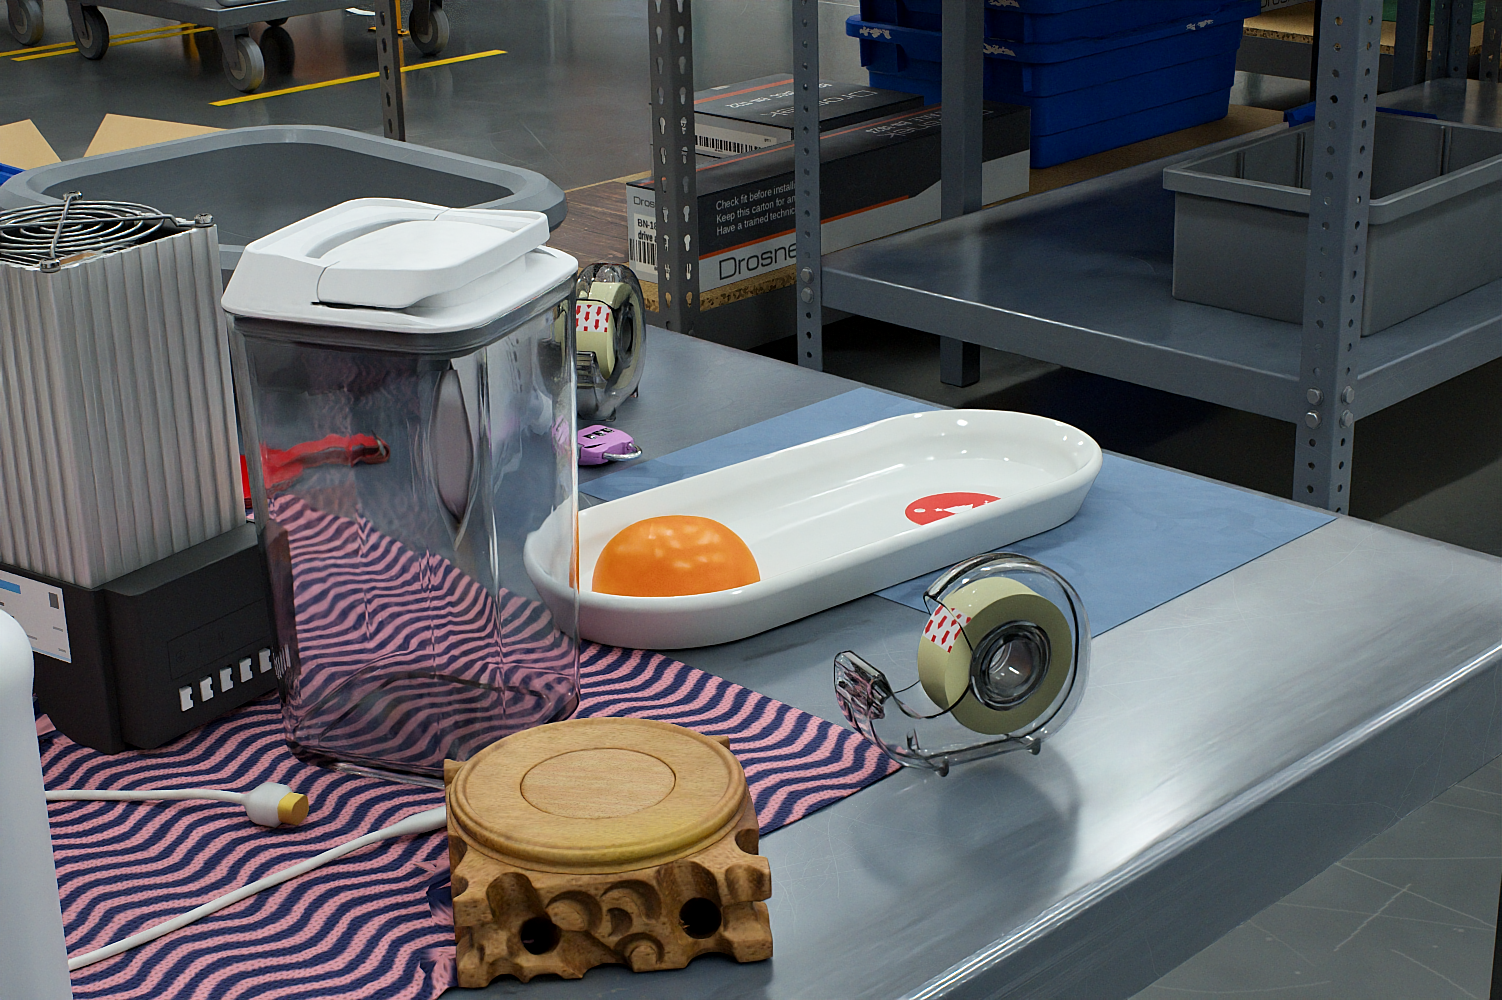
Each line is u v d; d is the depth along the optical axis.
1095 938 0.822
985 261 2.981
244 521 0.969
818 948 0.790
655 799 0.794
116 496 0.912
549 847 0.764
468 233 0.882
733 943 0.777
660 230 3.161
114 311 0.895
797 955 0.786
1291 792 0.894
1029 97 3.814
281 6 5.353
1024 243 3.057
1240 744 0.920
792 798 0.885
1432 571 1.073
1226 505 1.153
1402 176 3.002
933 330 2.871
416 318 0.824
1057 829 0.861
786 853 0.849
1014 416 1.205
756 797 0.886
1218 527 1.127
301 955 0.791
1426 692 0.959
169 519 0.937
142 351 0.909
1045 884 0.825
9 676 0.592
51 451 0.897
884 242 3.077
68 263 0.919
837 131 3.545
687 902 0.782
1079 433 1.177
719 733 0.936
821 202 3.375
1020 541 1.116
